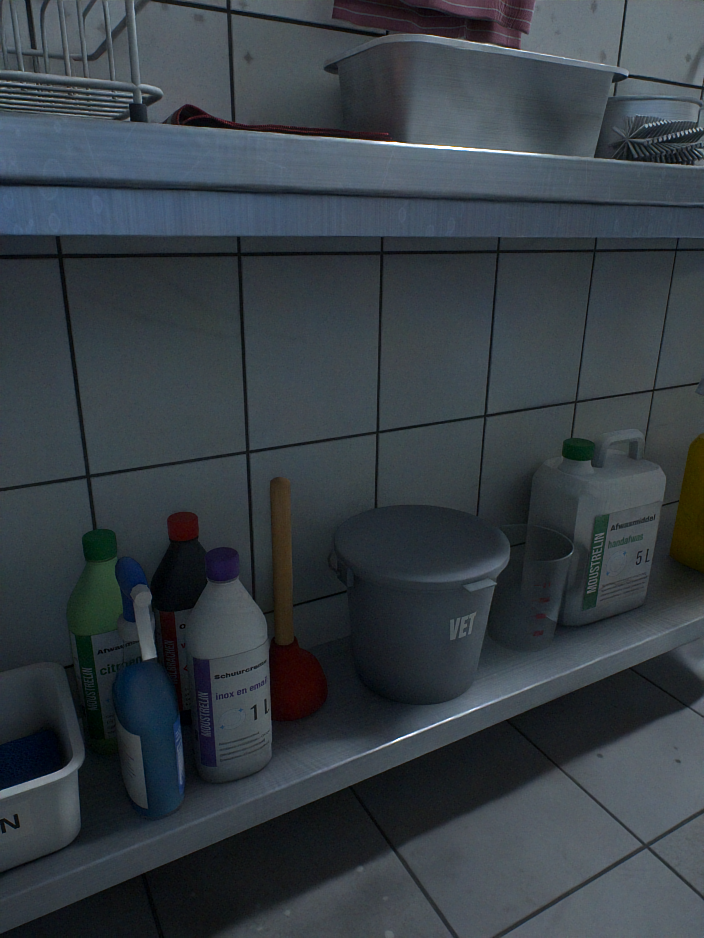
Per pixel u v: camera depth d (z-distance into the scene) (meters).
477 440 1.088
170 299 0.789
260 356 0.864
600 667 0.983
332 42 0.792
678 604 1.121
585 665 0.964
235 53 0.744
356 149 0.542
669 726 1.135
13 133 0.429
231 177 0.501
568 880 0.866
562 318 1.098
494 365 1.058
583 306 1.113
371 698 0.890
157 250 0.766
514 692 0.905
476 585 0.792
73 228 0.498
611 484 0.992
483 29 0.839
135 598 0.613
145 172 0.472
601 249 1.097
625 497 1.006
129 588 0.626
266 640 0.730
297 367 0.894
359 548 0.866
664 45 1.033
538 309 1.068
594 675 0.982
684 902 0.839
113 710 0.771
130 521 0.846
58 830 0.657
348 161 0.541
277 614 0.845
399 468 1.028
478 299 1.005
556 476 1.024
